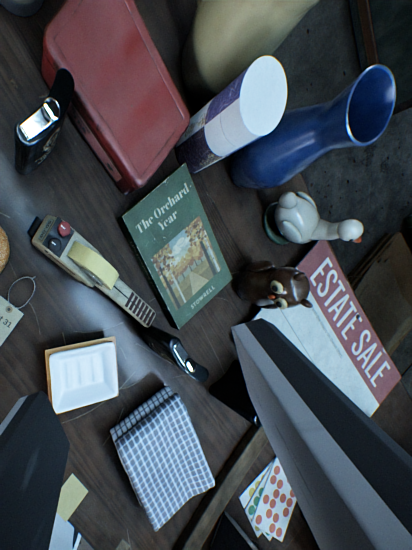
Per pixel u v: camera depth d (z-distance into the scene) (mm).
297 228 594
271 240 649
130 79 438
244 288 601
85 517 564
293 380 50
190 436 541
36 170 468
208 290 575
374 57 1588
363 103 448
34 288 480
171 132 469
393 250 1802
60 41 401
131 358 564
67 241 404
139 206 504
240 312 647
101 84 424
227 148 458
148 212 511
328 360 718
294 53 1514
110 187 512
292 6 387
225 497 658
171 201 525
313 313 687
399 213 1892
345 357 734
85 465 553
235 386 607
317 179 1664
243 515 706
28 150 364
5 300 470
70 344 517
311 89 1575
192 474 560
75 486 550
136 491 523
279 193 645
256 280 575
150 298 565
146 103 450
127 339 557
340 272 699
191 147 506
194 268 558
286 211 585
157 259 528
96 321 530
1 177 452
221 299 626
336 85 1623
